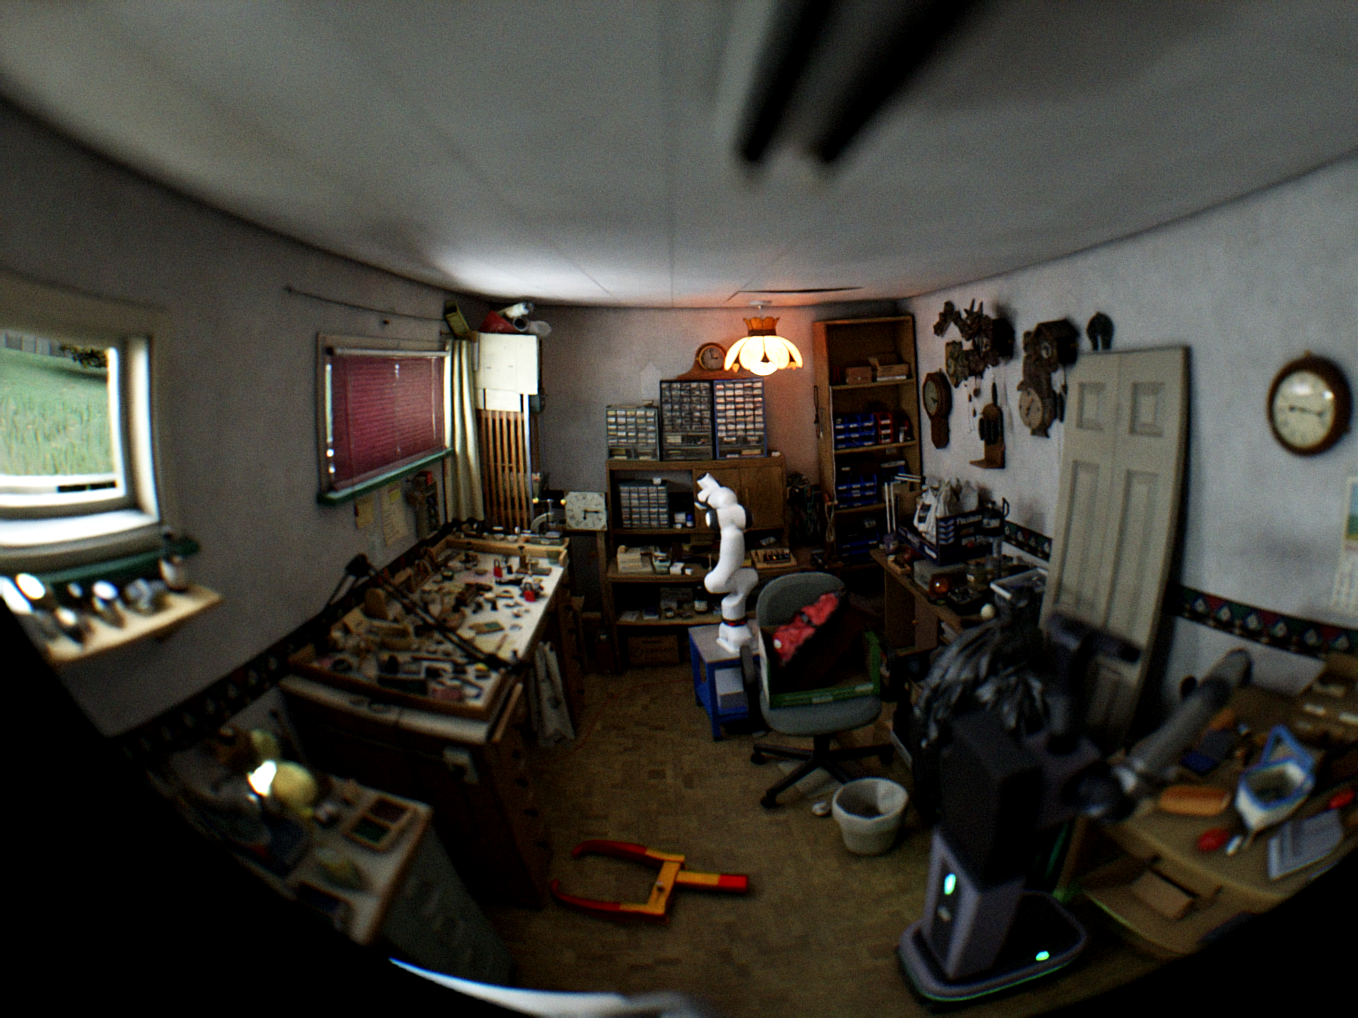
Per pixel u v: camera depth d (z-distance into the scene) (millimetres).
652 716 1972
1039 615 1757
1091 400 1859
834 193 1006
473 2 404
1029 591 1581
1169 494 1346
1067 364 2110
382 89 526
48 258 441
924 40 328
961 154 828
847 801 1202
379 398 1778
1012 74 575
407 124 620
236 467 925
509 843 691
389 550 1640
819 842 1084
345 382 1523
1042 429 2178
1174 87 610
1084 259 2070
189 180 793
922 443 3403
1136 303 1761
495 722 1023
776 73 370
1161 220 1577
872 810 1194
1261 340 1219
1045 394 2182
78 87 384
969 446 2821
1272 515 1031
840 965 426
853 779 1394
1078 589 1570
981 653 1412
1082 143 804
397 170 787
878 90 399
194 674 434
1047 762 613
